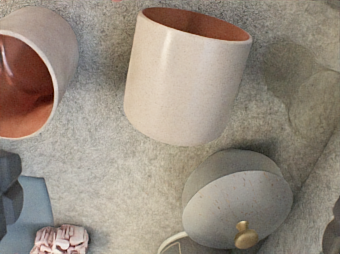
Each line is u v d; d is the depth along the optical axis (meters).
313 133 0.317
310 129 0.314
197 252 0.351
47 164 0.322
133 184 0.339
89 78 0.276
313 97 0.294
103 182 0.336
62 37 0.218
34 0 0.237
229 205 0.261
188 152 0.321
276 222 0.284
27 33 0.181
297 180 0.350
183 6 0.248
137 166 0.327
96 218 0.365
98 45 0.261
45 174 0.329
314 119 0.308
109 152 0.317
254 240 0.253
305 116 0.305
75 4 0.242
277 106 0.298
